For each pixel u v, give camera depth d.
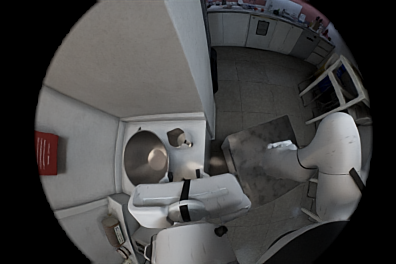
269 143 0.426
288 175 0.237
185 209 0.108
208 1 0.867
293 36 0.922
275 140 0.423
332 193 0.068
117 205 0.360
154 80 0.230
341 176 0.060
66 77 0.094
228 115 1.406
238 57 1.595
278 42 1.226
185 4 0.100
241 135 0.455
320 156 0.119
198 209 0.118
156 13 0.067
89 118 0.322
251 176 0.413
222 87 1.506
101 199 0.329
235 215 0.109
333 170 0.080
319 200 0.095
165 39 0.117
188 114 0.472
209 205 0.119
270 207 1.052
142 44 0.117
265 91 1.387
